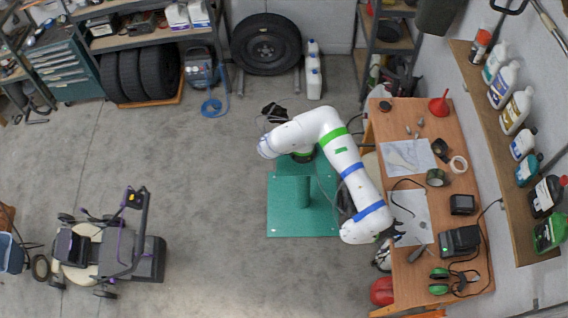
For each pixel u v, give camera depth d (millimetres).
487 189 1577
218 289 2302
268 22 2658
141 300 2252
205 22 2503
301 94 3133
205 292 2291
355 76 3224
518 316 1034
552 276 959
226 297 2272
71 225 2564
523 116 1071
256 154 2839
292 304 2236
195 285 2318
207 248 2458
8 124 3207
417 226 1602
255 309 2225
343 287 2279
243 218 2570
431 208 1645
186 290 2298
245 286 2311
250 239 2486
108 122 3090
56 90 2947
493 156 1151
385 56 2946
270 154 1578
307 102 3084
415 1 2061
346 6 2866
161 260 2257
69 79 2833
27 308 2140
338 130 1299
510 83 1112
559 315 857
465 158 1777
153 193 2695
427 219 1616
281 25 2681
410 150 1816
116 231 2215
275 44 2852
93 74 2828
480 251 1507
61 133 3065
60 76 2733
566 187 930
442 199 1665
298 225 2514
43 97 3156
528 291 1111
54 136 3052
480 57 1335
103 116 3133
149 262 2140
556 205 895
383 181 1734
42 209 2634
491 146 1171
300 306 2226
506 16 1239
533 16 1031
